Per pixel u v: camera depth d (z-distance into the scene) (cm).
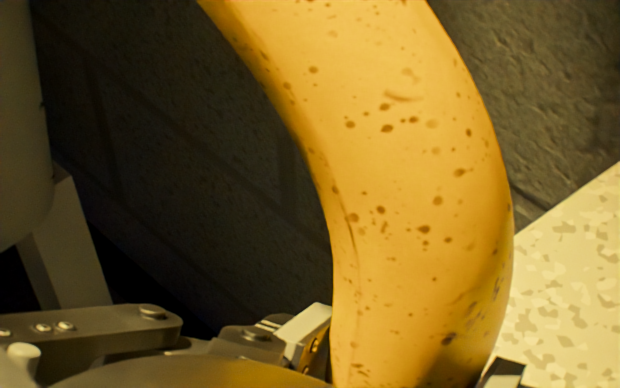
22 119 67.7
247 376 18.2
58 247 80.8
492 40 63.6
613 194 40.8
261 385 18.0
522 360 37.7
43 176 73.3
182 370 18.2
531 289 39.0
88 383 18.1
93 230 131.2
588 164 64.3
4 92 65.0
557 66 61.1
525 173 68.9
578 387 37.2
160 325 27.4
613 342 37.9
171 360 18.8
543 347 37.9
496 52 64.0
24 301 138.4
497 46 63.6
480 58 65.3
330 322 30.7
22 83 65.9
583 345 37.9
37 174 72.4
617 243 39.8
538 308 38.6
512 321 38.4
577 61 59.8
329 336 30.9
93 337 25.9
